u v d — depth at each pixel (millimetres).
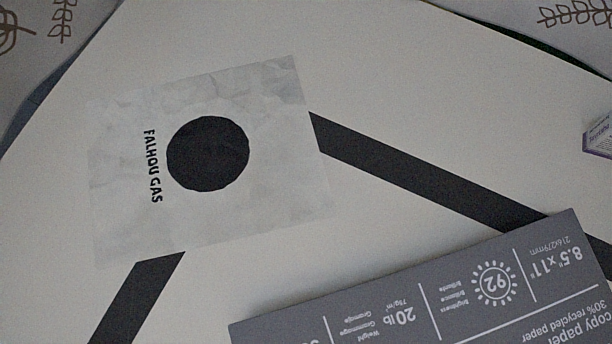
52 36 459
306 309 338
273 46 504
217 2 529
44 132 463
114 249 414
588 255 353
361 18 520
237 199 434
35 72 470
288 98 477
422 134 463
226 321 393
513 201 436
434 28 515
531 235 360
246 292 403
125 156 451
